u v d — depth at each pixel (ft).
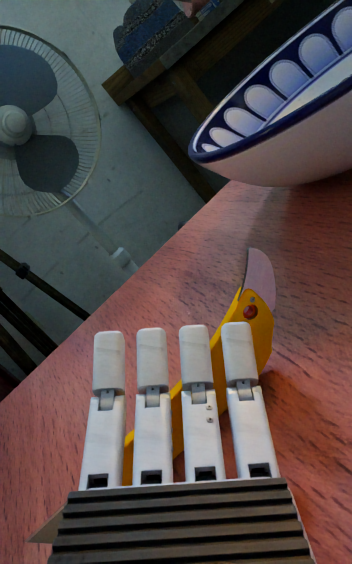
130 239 7.206
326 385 0.773
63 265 6.935
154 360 0.740
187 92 5.232
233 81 7.364
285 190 1.492
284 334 0.948
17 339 6.878
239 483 0.541
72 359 1.631
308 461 0.688
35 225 6.721
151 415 0.683
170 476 0.612
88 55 6.610
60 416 1.356
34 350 6.983
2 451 1.445
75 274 7.012
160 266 1.741
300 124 0.987
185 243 1.746
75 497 0.538
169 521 0.492
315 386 0.788
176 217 7.395
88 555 0.457
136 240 7.239
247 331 0.758
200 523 0.493
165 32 5.343
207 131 1.584
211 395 0.705
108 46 6.679
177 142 7.218
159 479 0.619
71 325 7.108
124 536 0.477
